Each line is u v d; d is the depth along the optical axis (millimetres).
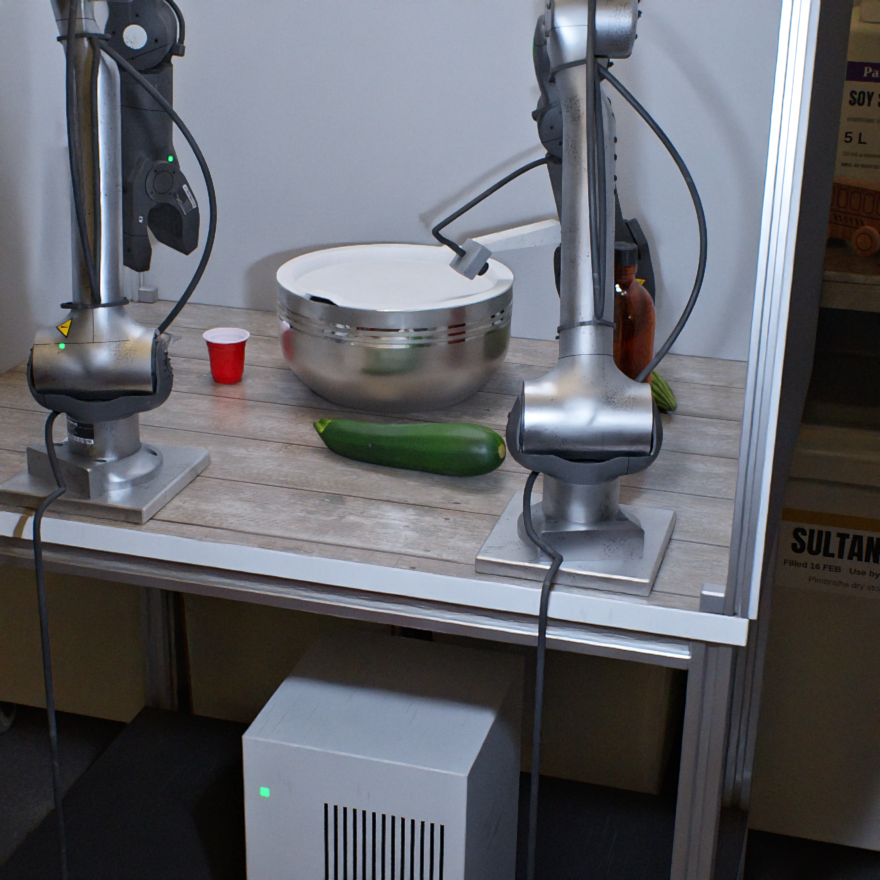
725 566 1369
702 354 1883
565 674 2202
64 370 1431
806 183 1217
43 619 1432
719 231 1826
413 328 1617
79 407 1445
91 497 1436
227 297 2028
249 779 1620
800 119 1134
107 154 1413
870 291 1876
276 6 1876
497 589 1334
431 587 1351
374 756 1573
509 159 1864
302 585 1397
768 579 1912
